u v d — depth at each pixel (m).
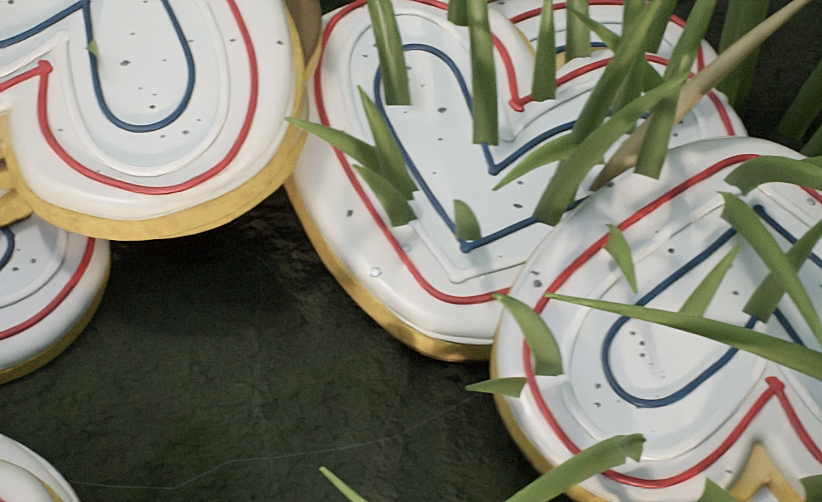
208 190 0.320
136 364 0.332
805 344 0.322
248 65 0.336
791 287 0.302
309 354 0.335
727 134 0.356
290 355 0.335
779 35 0.391
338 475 0.320
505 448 0.326
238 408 0.327
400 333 0.331
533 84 0.356
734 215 0.328
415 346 0.331
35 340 0.326
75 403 0.326
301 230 0.352
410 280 0.331
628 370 0.315
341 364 0.334
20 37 0.340
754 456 0.311
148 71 0.335
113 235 0.321
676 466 0.305
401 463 0.323
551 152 0.317
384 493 0.319
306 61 0.349
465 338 0.327
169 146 0.324
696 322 0.265
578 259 0.326
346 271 0.335
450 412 0.330
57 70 0.336
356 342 0.337
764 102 0.379
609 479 0.303
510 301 0.274
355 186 0.342
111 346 0.334
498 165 0.347
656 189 0.337
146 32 0.341
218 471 0.319
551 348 0.302
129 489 0.316
